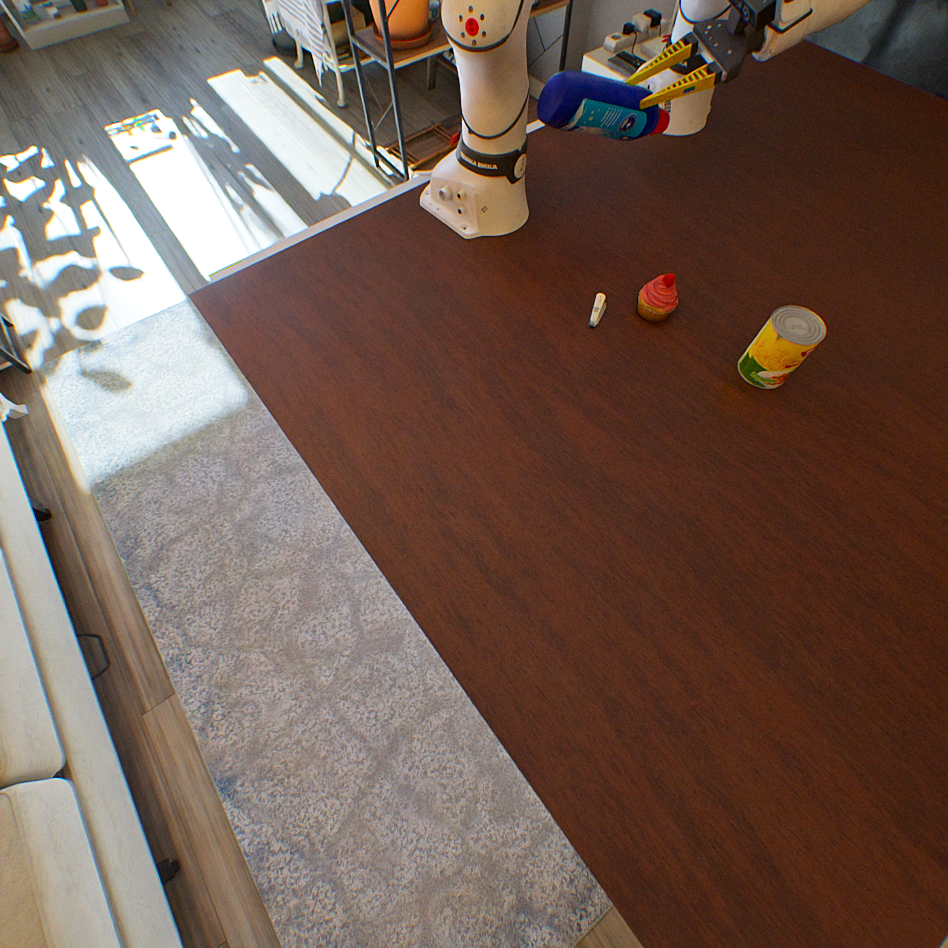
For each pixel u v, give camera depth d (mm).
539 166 1017
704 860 492
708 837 500
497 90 709
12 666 971
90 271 2010
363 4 2531
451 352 793
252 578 1411
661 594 613
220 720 1245
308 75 2702
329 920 1065
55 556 1457
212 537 1469
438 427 728
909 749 534
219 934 1064
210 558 1439
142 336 1834
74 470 1588
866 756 532
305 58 2787
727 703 556
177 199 2218
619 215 944
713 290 851
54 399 1707
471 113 757
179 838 1142
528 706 557
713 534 648
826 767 527
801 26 713
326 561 1432
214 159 2354
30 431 1658
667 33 1937
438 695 1267
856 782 521
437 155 2211
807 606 605
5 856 780
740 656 579
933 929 466
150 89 2650
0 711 896
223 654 1317
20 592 1153
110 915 851
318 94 2612
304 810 1156
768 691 562
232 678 1290
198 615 1365
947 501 667
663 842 499
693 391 754
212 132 2458
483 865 1106
